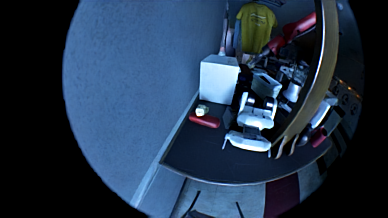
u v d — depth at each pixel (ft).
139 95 0.538
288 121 0.690
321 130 0.543
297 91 1.784
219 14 3.538
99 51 0.172
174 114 1.153
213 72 1.584
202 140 1.018
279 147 0.686
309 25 0.772
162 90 0.855
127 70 0.410
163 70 0.837
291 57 21.398
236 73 1.512
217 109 1.649
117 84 0.331
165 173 0.702
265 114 0.916
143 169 0.357
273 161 0.629
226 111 1.356
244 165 0.673
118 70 0.334
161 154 0.685
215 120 1.237
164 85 0.884
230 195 1.075
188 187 1.323
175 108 1.176
